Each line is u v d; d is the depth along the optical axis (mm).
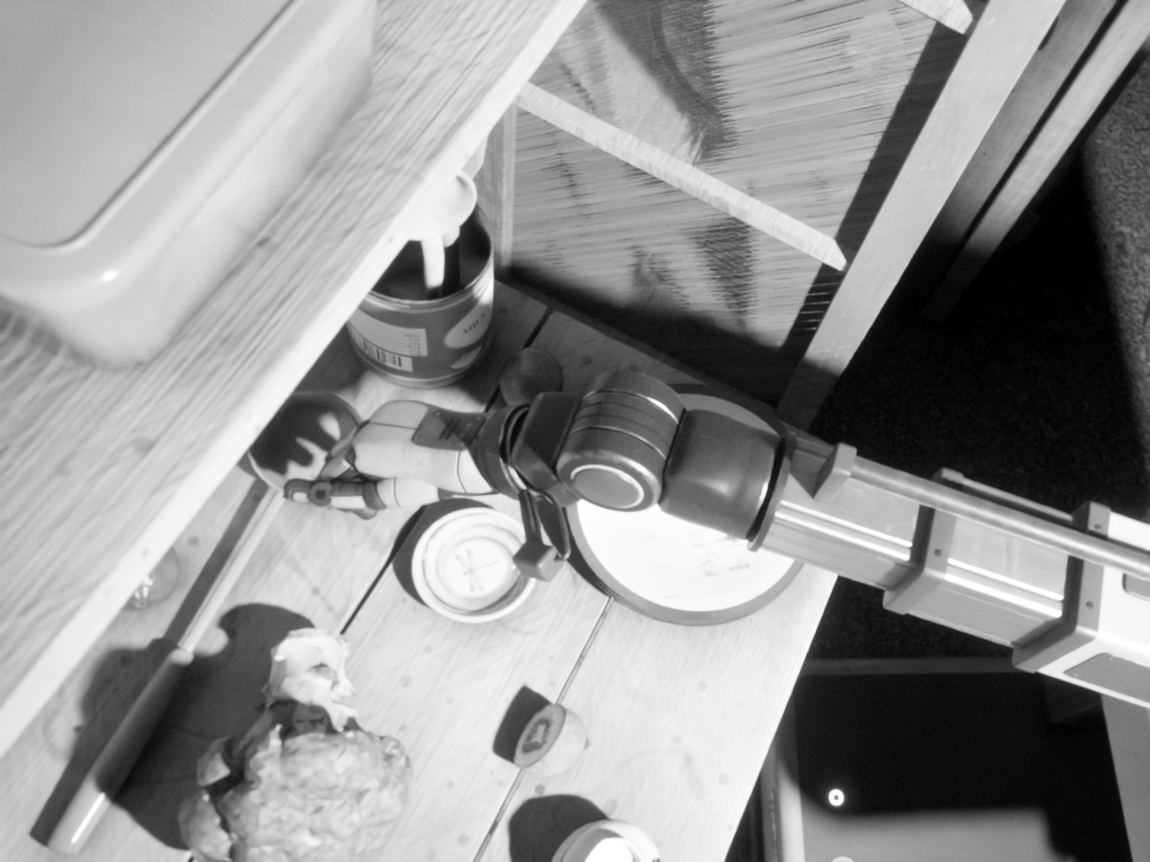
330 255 465
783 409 1212
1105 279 2360
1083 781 1587
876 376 2101
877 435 2046
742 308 1219
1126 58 1562
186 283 444
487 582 891
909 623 1904
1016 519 670
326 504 744
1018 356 2212
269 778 679
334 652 804
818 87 846
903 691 1570
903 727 1548
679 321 1273
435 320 860
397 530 898
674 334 1264
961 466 2067
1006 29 720
